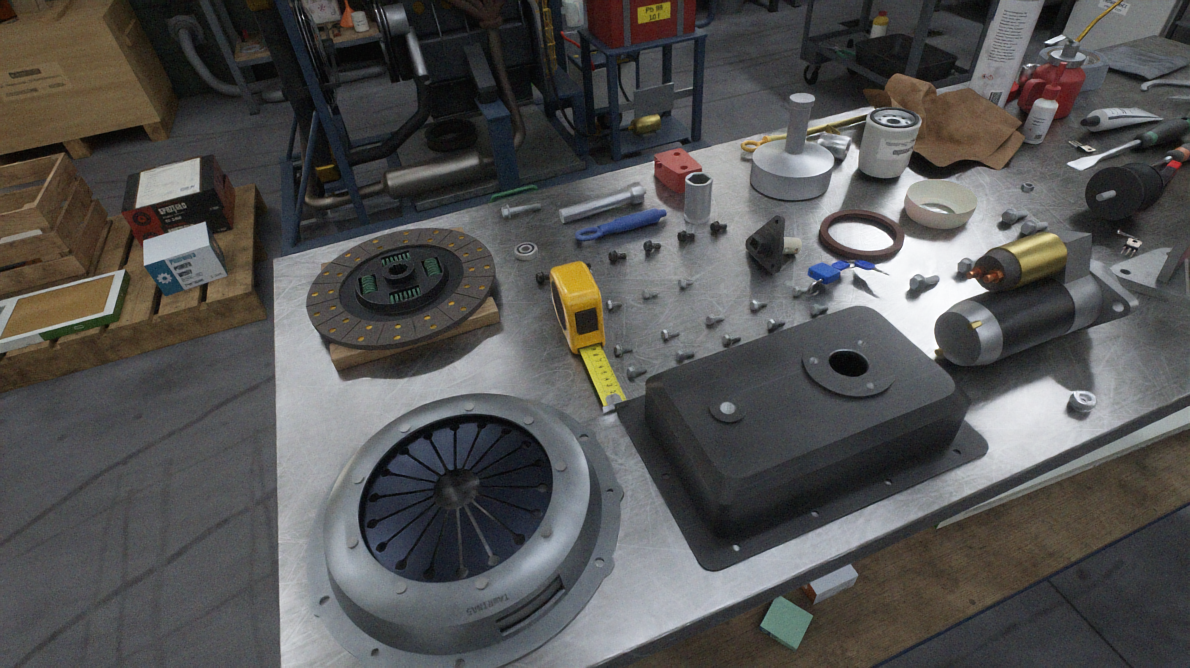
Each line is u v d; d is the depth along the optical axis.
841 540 0.538
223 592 1.436
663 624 0.497
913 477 0.575
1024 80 1.128
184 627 1.381
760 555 0.533
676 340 0.730
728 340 0.711
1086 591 1.315
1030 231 0.822
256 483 1.653
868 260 0.816
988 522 1.231
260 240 2.518
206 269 2.089
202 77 3.519
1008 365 0.670
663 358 0.710
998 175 0.947
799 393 0.570
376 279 0.793
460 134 2.476
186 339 2.088
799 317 0.745
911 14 3.979
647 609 0.506
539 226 0.923
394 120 3.281
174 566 1.491
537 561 0.498
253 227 2.358
